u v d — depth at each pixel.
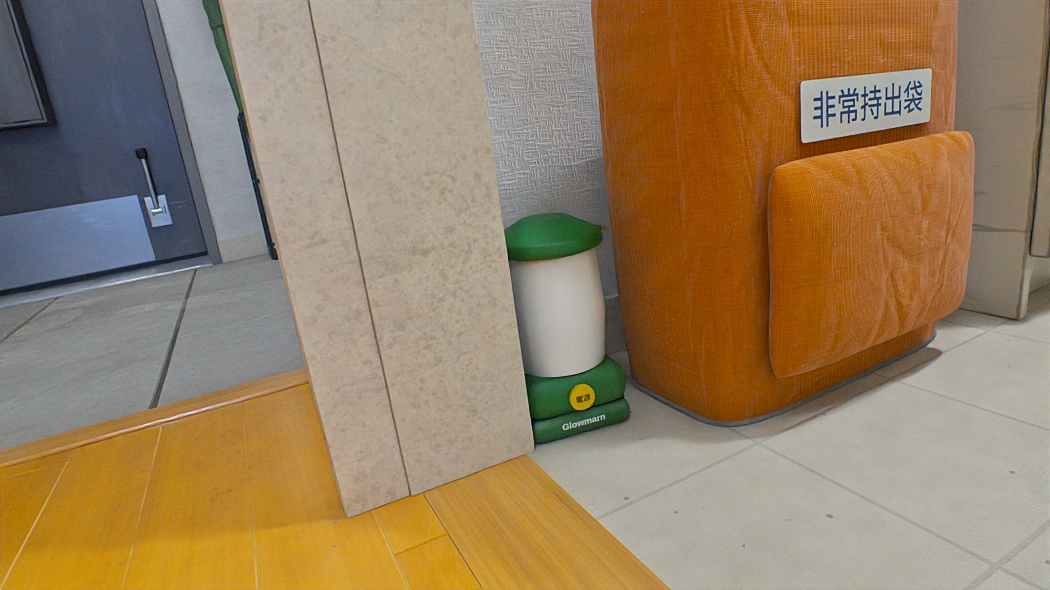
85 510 0.430
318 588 0.324
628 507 0.360
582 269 0.426
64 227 1.453
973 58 0.524
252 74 0.311
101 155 1.461
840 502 0.337
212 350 0.781
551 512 0.366
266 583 0.333
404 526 0.370
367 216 0.351
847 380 0.471
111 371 0.748
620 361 0.578
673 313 0.438
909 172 0.406
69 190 1.444
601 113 0.459
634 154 0.431
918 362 0.491
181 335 0.874
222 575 0.343
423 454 0.398
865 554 0.296
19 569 0.369
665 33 0.374
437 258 0.376
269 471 0.456
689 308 0.420
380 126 0.345
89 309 1.151
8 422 0.620
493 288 0.398
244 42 0.306
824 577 0.286
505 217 0.523
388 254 0.361
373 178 0.349
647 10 0.383
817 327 0.395
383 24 0.334
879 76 0.412
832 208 0.376
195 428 0.549
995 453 0.359
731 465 0.388
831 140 0.406
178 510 0.416
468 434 0.411
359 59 0.332
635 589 0.296
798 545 0.309
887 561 0.289
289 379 0.632
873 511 0.326
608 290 0.589
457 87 0.361
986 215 0.546
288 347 0.752
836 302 0.395
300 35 0.318
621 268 0.485
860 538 0.307
